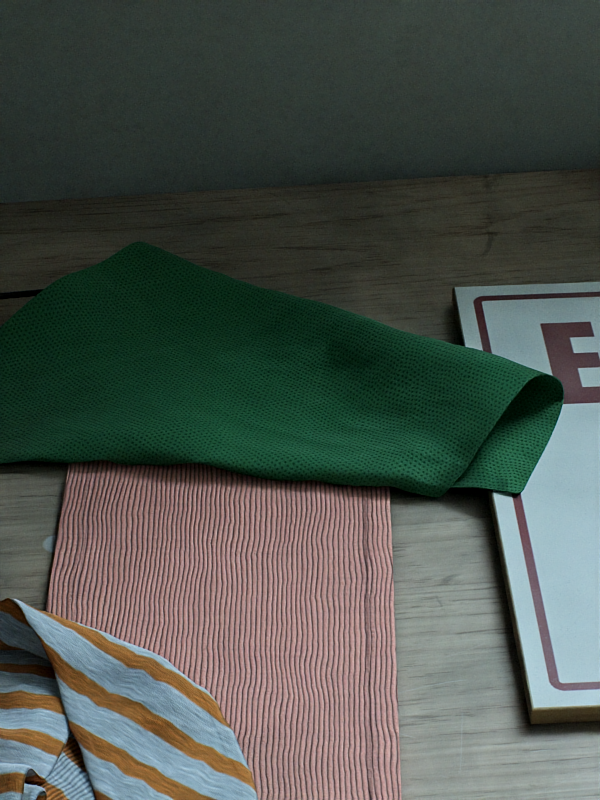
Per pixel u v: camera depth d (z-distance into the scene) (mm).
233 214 1037
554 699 750
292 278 990
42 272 996
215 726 744
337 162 1073
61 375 922
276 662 775
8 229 1027
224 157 1064
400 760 739
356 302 973
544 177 1064
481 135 1072
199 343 941
